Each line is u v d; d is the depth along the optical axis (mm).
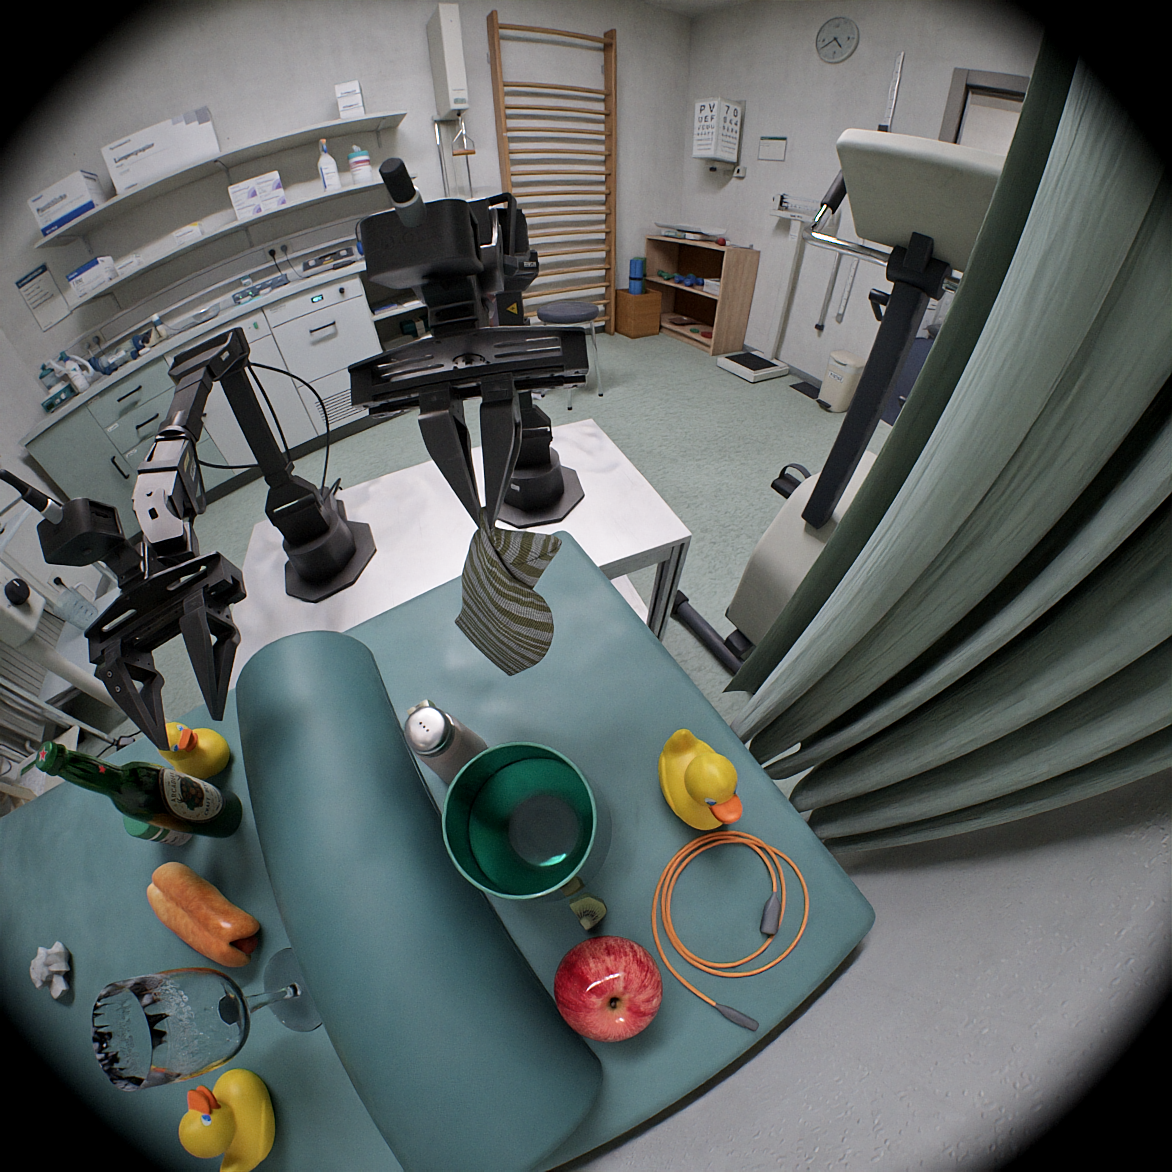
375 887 216
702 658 1099
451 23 842
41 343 843
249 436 481
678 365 2471
